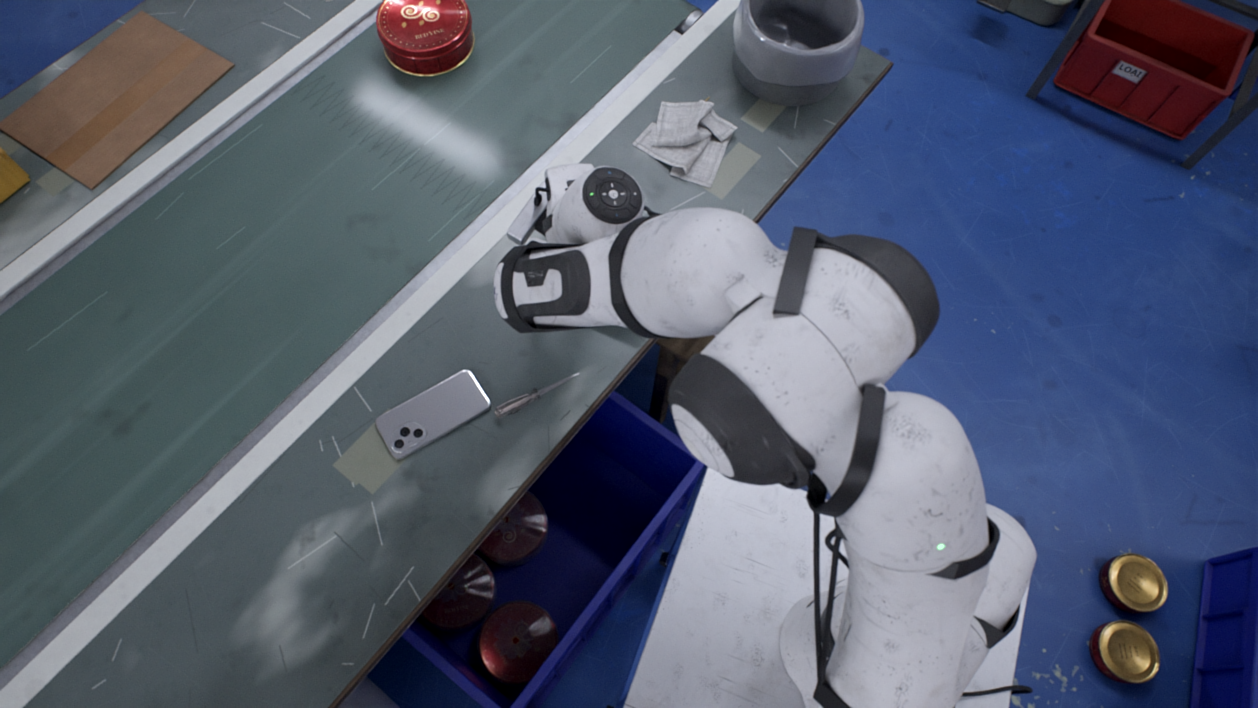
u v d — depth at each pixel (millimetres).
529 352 1216
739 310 592
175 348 1210
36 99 1386
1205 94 2219
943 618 618
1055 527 1894
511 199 1339
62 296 1242
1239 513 1918
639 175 1355
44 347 1206
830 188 2280
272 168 1350
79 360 1199
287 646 1036
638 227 683
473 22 1496
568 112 1414
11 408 1166
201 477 1130
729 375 530
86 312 1232
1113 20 2468
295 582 1069
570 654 1736
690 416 544
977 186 2295
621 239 680
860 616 668
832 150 2336
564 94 1430
